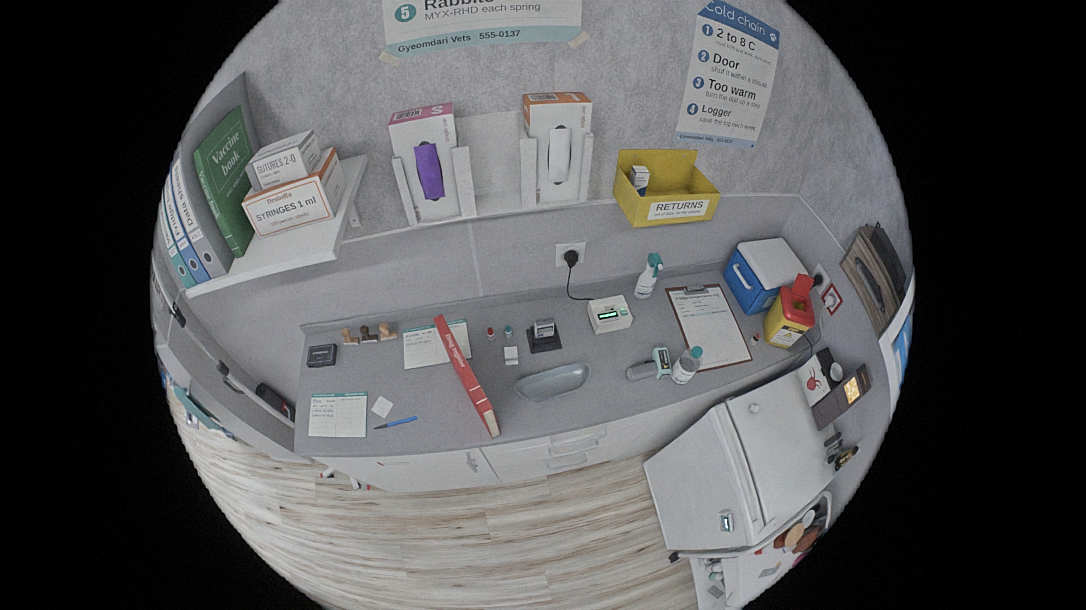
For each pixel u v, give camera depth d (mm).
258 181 409
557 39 531
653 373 894
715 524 839
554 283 1072
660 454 1306
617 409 863
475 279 988
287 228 476
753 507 699
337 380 901
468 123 638
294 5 294
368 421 829
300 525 1201
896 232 467
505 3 457
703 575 935
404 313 1016
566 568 1216
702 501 946
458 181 656
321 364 910
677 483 1146
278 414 980
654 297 1100
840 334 827
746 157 817
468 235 861
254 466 1369
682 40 544
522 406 874
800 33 442
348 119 562
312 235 469
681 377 863
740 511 717
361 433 800
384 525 1317
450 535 1321
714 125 725
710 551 1020
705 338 990
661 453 1296
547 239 926
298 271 810
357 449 773
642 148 759
